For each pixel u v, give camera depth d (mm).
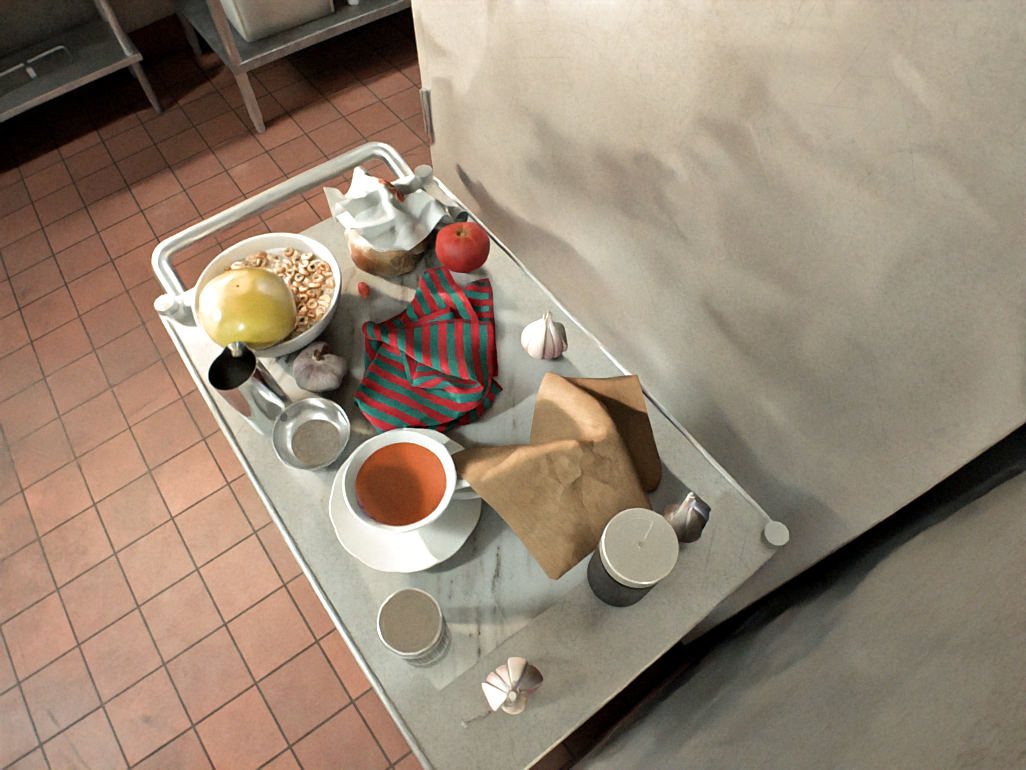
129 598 1388
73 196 2037
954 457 453
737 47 422
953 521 481
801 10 369
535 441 656
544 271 856
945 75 321
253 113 2109
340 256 794
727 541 615
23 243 1932
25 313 1791
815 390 544
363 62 2398
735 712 502
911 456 489
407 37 2485
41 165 2120
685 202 554
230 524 1480
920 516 624
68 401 1642
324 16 2085
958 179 346
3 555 1429
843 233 434
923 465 483
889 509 542
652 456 647
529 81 646
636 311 719
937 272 389
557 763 1237
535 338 682
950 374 420
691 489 642
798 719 353
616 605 578
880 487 537
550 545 600
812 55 380
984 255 357
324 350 688
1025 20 275
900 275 413
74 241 1934
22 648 1324
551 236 788
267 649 1341
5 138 2202
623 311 743
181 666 1318
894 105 355
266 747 1243
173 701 1282
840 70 370
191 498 1511
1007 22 282
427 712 537
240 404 605
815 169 425
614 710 1287
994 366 388
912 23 320
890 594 443
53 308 1800
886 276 423
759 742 372
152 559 1434
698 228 558
